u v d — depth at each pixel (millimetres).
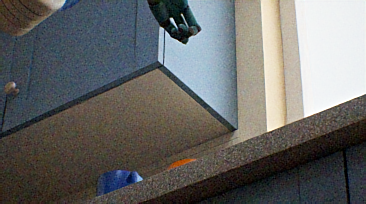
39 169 2394
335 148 1250
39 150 2323
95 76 2146
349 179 1212
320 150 1254
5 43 2470
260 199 1288
